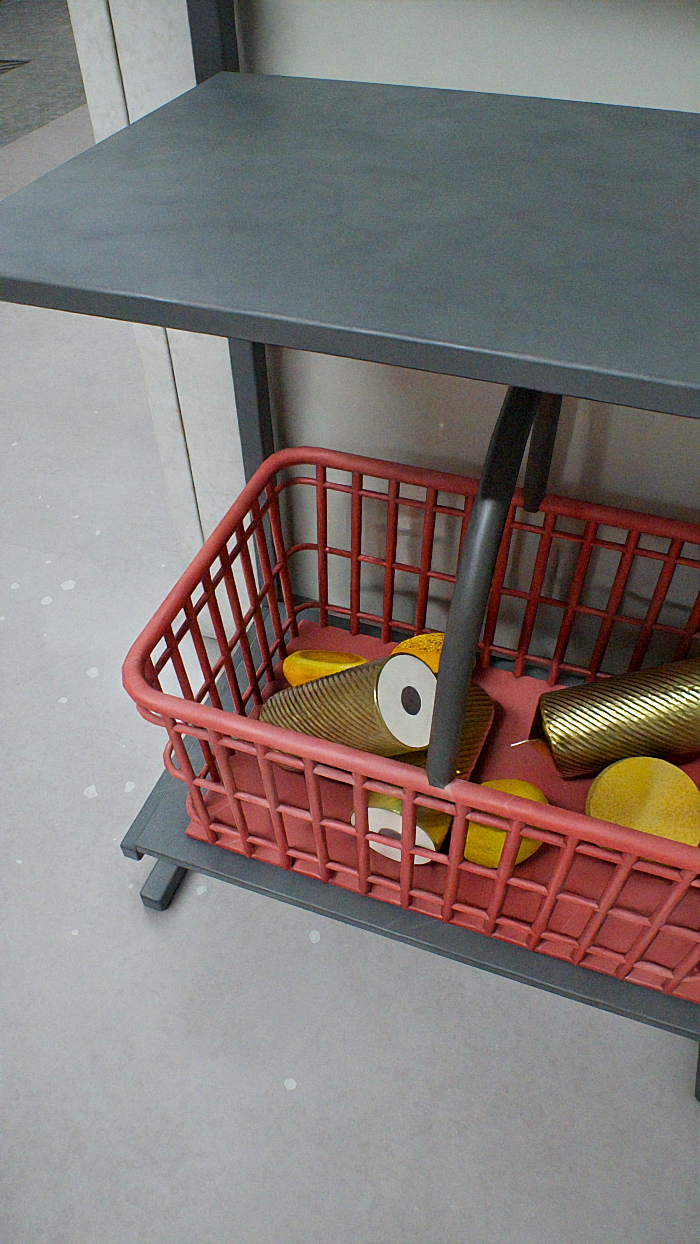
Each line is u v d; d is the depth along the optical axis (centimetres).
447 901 55.0
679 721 59.1
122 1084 62.3
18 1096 61.7
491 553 36.7
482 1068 62.7
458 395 62.6
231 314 27.6
